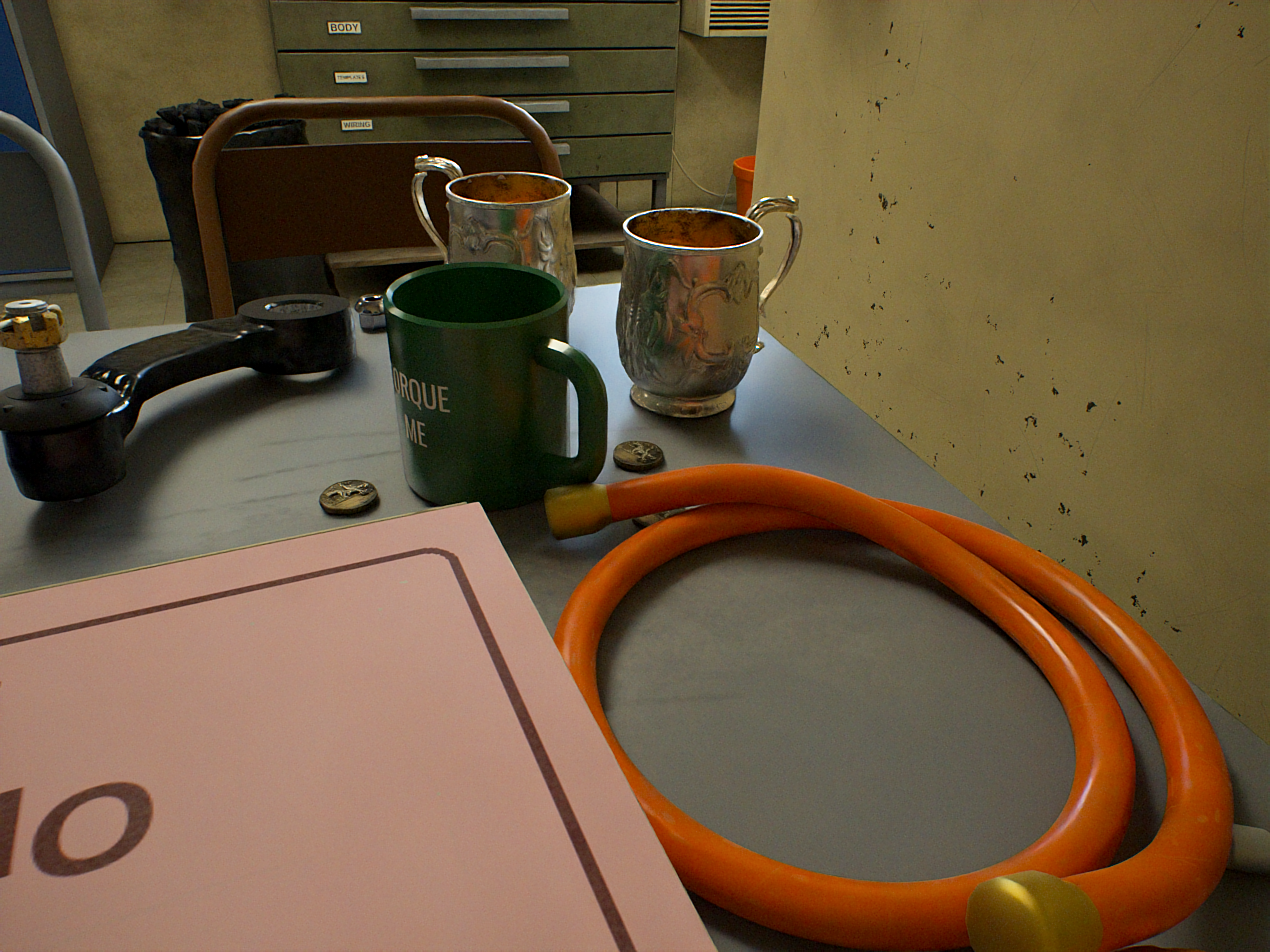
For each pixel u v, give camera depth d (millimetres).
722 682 344
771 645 363
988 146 702
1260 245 516
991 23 680
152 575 268
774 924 253
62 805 200
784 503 408
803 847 284
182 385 540
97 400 406
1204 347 557
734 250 471
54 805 200
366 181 1057
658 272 477
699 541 407
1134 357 606
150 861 189
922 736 325
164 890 184
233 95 2890
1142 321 596
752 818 293
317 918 180
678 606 381
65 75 2685
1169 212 566
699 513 408
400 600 262
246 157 997
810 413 534
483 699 230
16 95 2341
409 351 399
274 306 557
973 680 350
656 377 505
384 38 2296
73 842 193
